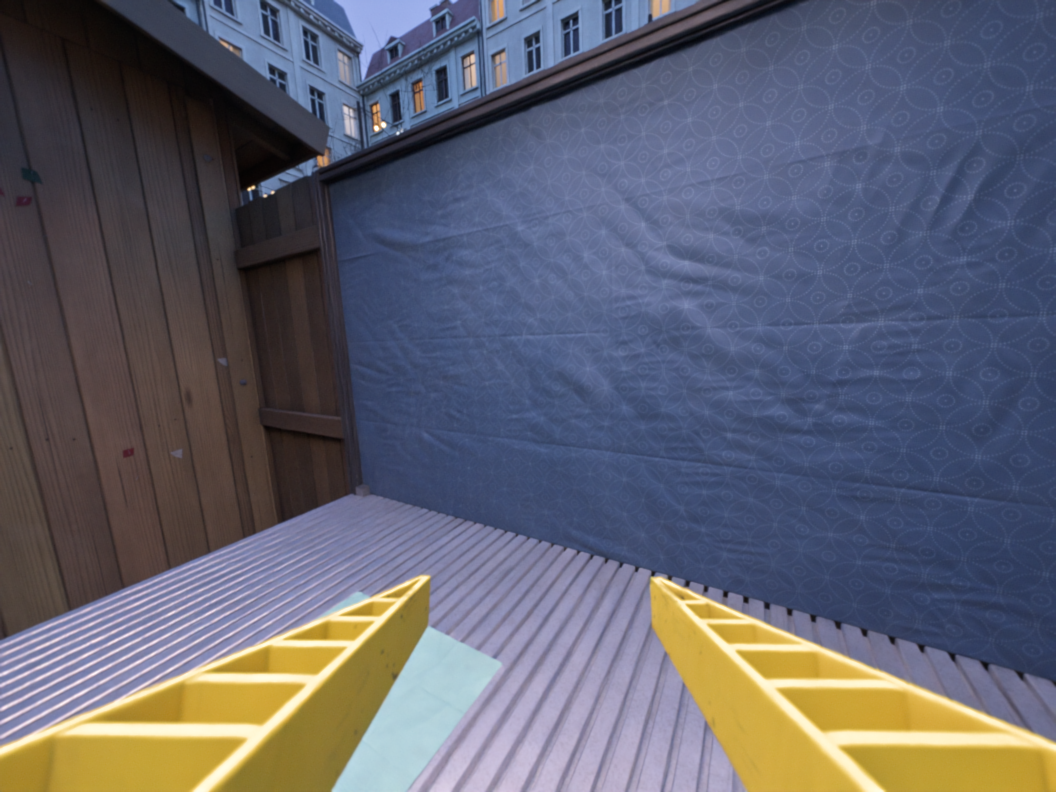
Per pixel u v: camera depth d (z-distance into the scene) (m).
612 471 0.739
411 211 0.898
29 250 1.104
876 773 0.054
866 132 0.489
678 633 0.109
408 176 0.886
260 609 0.667
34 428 1.125
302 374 1.461
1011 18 0.418
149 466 1.345
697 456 0.654
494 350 0.837
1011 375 0.457
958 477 0.494
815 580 0.593
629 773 0.397
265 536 0.919
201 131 1.419
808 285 0.542
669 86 0.592
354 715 0.081
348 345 1.095
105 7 1.109
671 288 0.635
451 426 0.938
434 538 0.878
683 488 0.675
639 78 0.612
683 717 0.464
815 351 0.550
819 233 0.528
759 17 0.525
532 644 0.567
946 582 0.516
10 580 1.098
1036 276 0.436
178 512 1.415
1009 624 0.491
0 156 1.056
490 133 0.762
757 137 0.546
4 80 1.057
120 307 1.266
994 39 0.426
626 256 0.664
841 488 0.559
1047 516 0.460
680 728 0.451
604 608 0.635
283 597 0.696
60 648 0.600
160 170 1.335
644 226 0.642
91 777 0.055
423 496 1.030
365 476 1.149
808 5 0.498
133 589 0.737
